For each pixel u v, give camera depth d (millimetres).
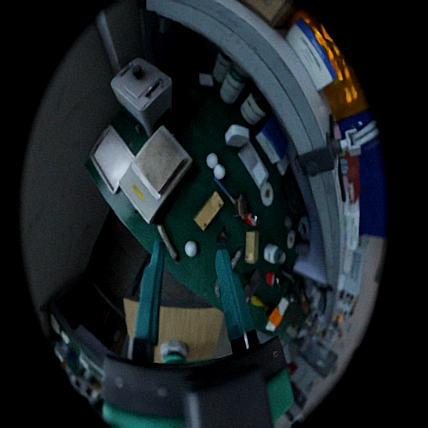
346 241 188
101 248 937
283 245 532
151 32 153
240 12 63
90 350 308
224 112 417
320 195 181
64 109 119
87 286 858
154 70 207
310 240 546
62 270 368
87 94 184
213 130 407
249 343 55
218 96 408
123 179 279
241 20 68
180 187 384
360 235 255
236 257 428
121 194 330
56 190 220
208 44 328
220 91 393
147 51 205
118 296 993
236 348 63
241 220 449
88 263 791
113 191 308
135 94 198
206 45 337
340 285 234
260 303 459
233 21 75
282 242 528
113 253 983
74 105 154
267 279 497
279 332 607
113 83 176
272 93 141
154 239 366
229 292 86
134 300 438
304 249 495
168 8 75
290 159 508
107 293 920
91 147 359
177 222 385
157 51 234
